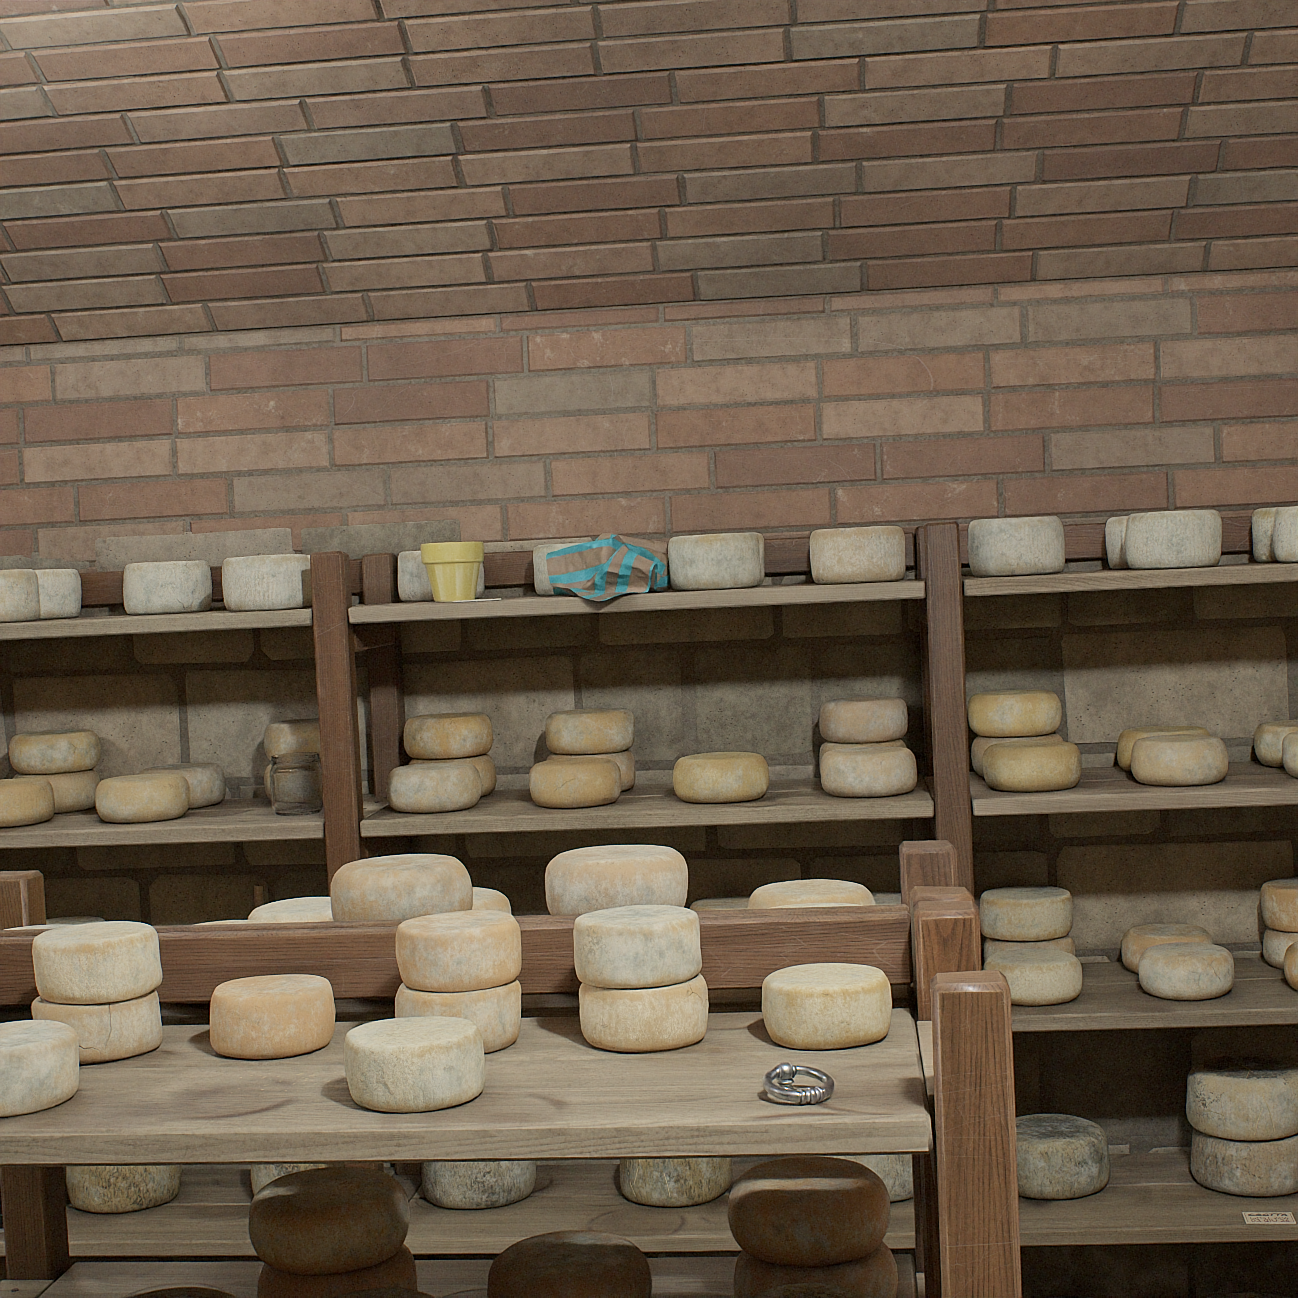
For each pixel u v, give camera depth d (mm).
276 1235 1803
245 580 3105
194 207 3217
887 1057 1462
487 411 3418
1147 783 3033
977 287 3327
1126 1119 3368
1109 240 3234
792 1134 1310
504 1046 1540
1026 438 3328
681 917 1531
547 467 3414
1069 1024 2978
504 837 3450
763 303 3361
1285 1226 2961
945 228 3221
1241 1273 3360
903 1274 1927
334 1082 1464
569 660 3425
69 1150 1360
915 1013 1678
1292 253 3245
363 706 3463
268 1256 1812
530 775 3136
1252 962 3279
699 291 3355
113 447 3485
